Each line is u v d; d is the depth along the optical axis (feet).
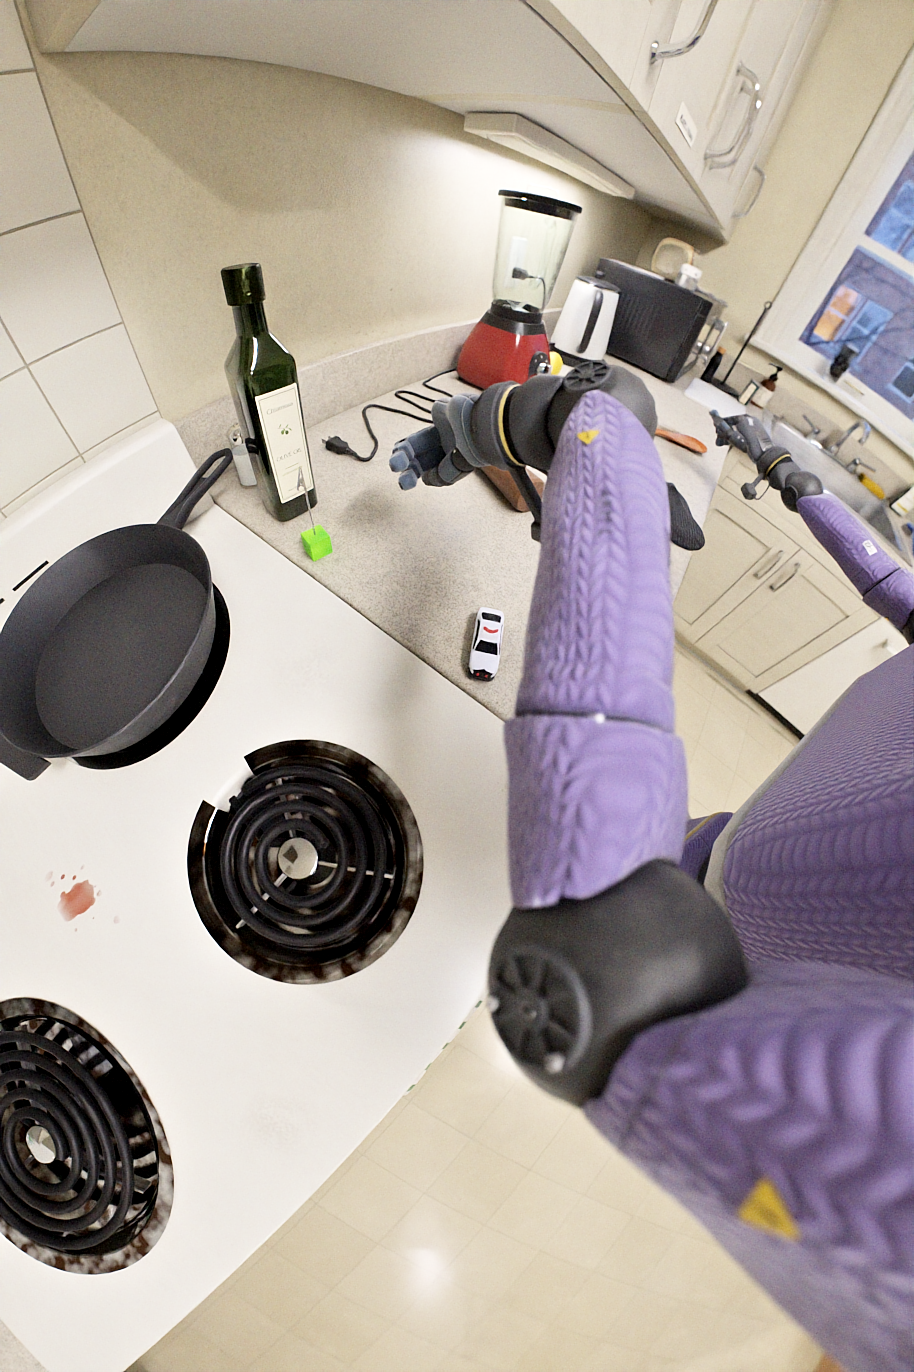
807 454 3.236
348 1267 1.458
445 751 1.051
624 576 0.448
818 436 3.216
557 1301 1.313
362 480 1.558
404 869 0.893
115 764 0.895
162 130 0.455
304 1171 0.497
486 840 0.949
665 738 0.375
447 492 1.571
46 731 0.835
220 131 0.549
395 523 1.444
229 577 1.247
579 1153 2.187
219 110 0.496
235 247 0.886
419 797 0.985
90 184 0.448
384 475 1.588
